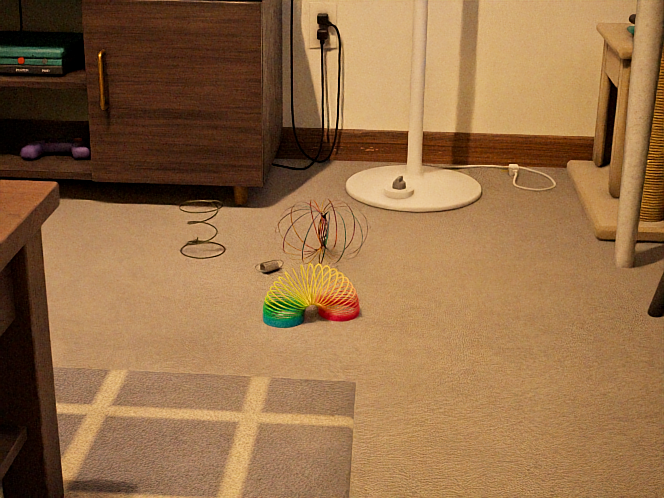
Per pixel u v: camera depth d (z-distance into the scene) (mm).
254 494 1485
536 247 2365
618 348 1921
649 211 2412
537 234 2438
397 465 1567
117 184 2723
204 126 2476
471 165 2891
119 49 2426
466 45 2817
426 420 1684
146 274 2198
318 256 2300
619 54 2429
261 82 2434
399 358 1875
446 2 2782
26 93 2937
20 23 2866
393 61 2844
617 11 2762
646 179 2390
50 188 1309
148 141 2497
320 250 2293
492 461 1579
